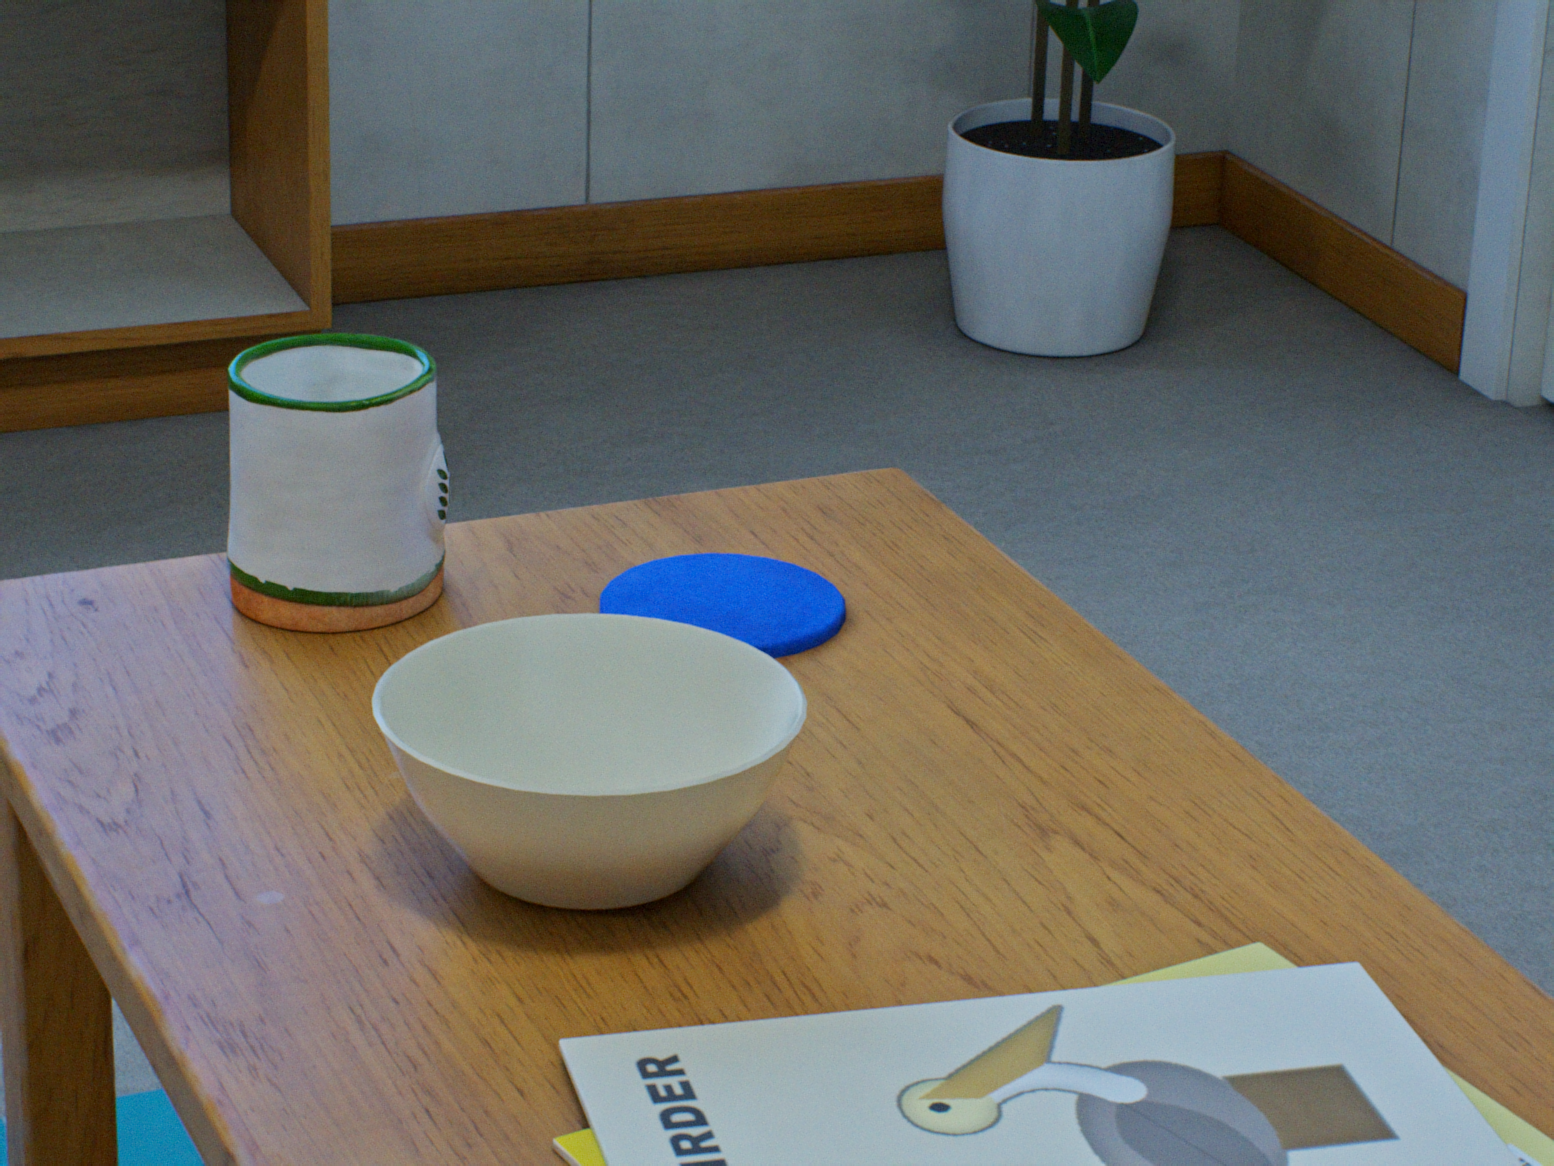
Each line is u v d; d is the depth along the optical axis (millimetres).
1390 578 2755
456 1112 1210
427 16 3180
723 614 1562
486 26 3202
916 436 2990
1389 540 2822
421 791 1315
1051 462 2947
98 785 1415
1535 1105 1234
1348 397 3101
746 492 1702
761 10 3286
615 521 1666
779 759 1320
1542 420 3089
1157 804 1427
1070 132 3205
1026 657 1546
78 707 1476
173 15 3095
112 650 1526
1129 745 1473
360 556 1538
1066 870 1375
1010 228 3114
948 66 3369
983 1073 1226
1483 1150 1192
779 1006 1278
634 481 2885
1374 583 2746
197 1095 1221
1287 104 3391
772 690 1375
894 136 3376
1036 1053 1238
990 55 3380
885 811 1414
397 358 1579
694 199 3316
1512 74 3023
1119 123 3240
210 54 3118
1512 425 3053
